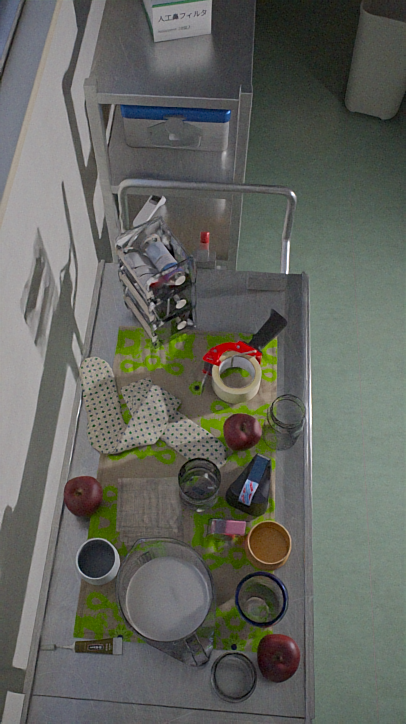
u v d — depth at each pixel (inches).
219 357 57.47
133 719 46.42
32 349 55.84
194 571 46.23
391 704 74.58
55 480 67.21
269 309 62.74
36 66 49.75
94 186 77.34
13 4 52.24
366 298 100.91
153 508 53.41
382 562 82.07
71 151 65.08
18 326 51.54
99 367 59.39
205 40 63.48
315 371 94.95
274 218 108.57
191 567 46.36
